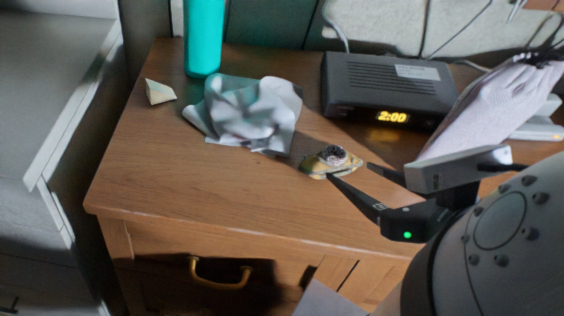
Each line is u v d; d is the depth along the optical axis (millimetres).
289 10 787
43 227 710
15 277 948
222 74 758
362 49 817
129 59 961
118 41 869
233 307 786
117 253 691
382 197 571
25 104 666
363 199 450
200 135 664
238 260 635
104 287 1018
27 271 899
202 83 756
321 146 640
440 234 150
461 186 353
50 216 672
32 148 598
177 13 843
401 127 664
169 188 591
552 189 102
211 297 771
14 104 667
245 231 541
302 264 602
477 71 759
